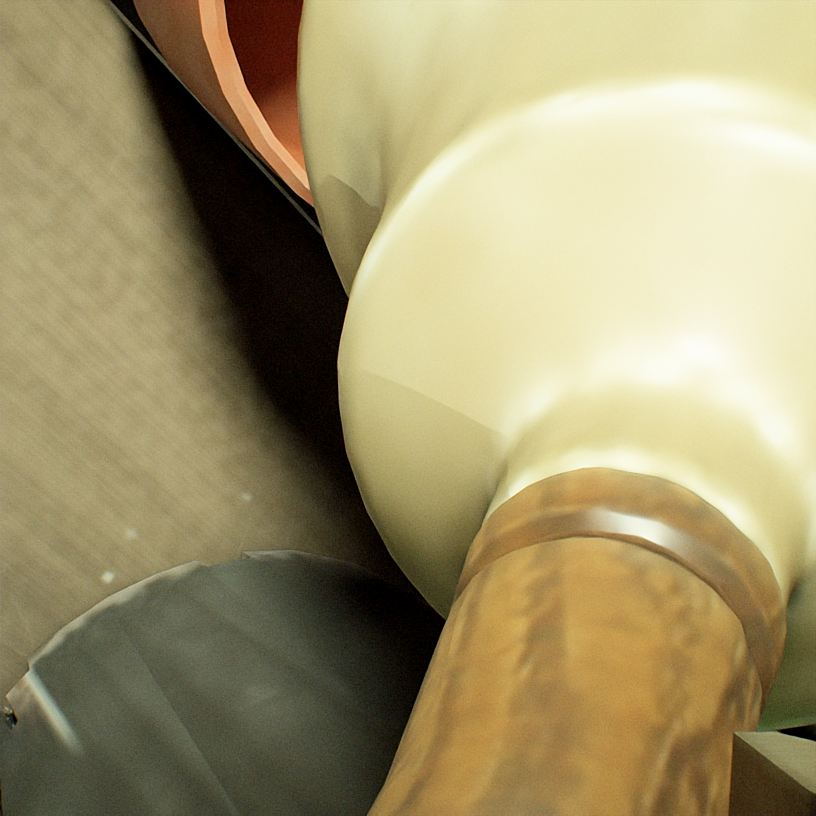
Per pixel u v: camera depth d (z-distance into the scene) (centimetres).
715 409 11.6
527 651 9.6
